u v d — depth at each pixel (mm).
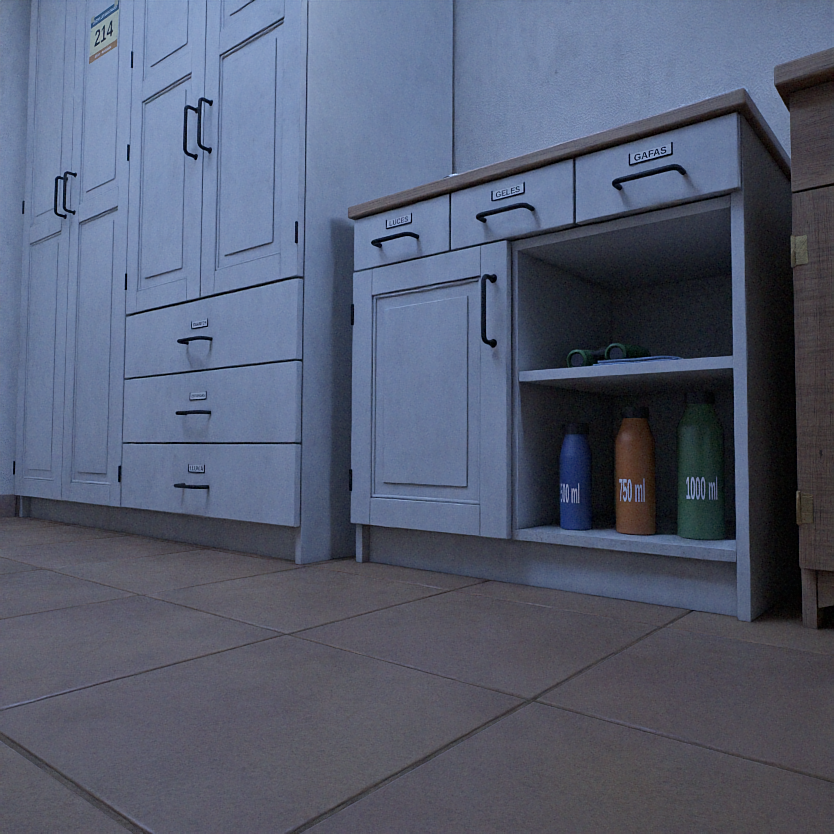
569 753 608
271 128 1675
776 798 532
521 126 1938
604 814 507
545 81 1895
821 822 498
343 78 1717
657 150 1175
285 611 1123
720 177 1108
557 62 1874
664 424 1625
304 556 1577
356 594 1256
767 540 1166
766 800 529
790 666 856
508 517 1337
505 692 763
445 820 497
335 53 1698
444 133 2043
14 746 620
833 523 1006
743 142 1112
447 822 495
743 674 824
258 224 1691
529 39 1934
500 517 1340
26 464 2504
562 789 544
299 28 1617
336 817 500
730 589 1114
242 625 1034
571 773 571
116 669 827
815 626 1034
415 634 991
